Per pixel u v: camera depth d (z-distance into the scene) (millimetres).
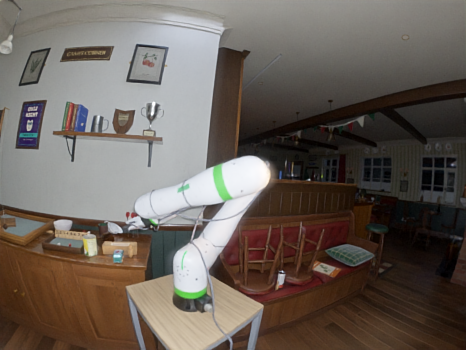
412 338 666
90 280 728
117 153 1202
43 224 911
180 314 569
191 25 1310
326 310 1412
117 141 1197
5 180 804
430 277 1452
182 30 1300
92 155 1134
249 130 5938
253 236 1505
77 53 994
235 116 1866
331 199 1940
